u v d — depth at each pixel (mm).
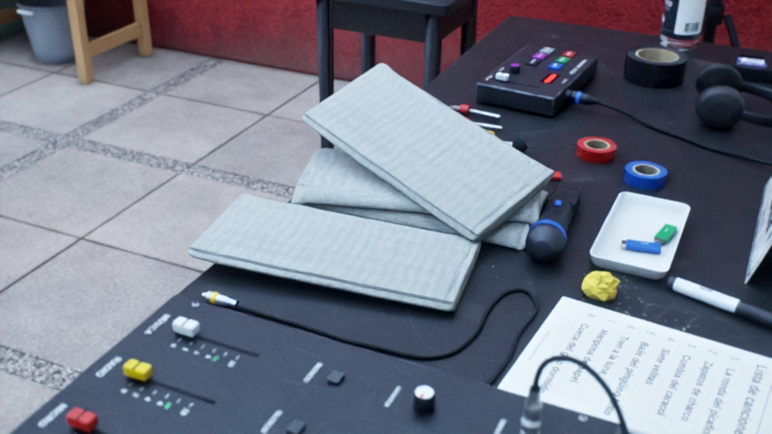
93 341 2288
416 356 1010
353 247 1174
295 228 1208
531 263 1193
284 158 3241
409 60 3760
